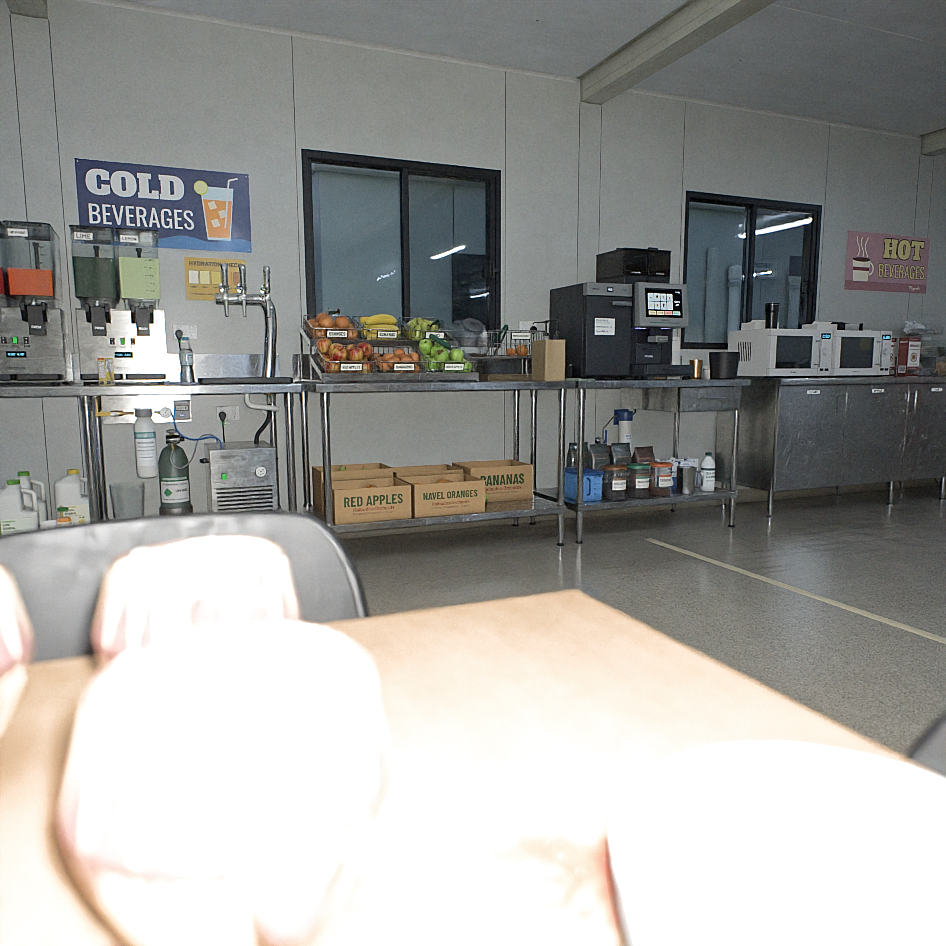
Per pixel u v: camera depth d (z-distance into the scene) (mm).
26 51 3416
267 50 3809
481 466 4472
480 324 4123
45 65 3451
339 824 258
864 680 2323
